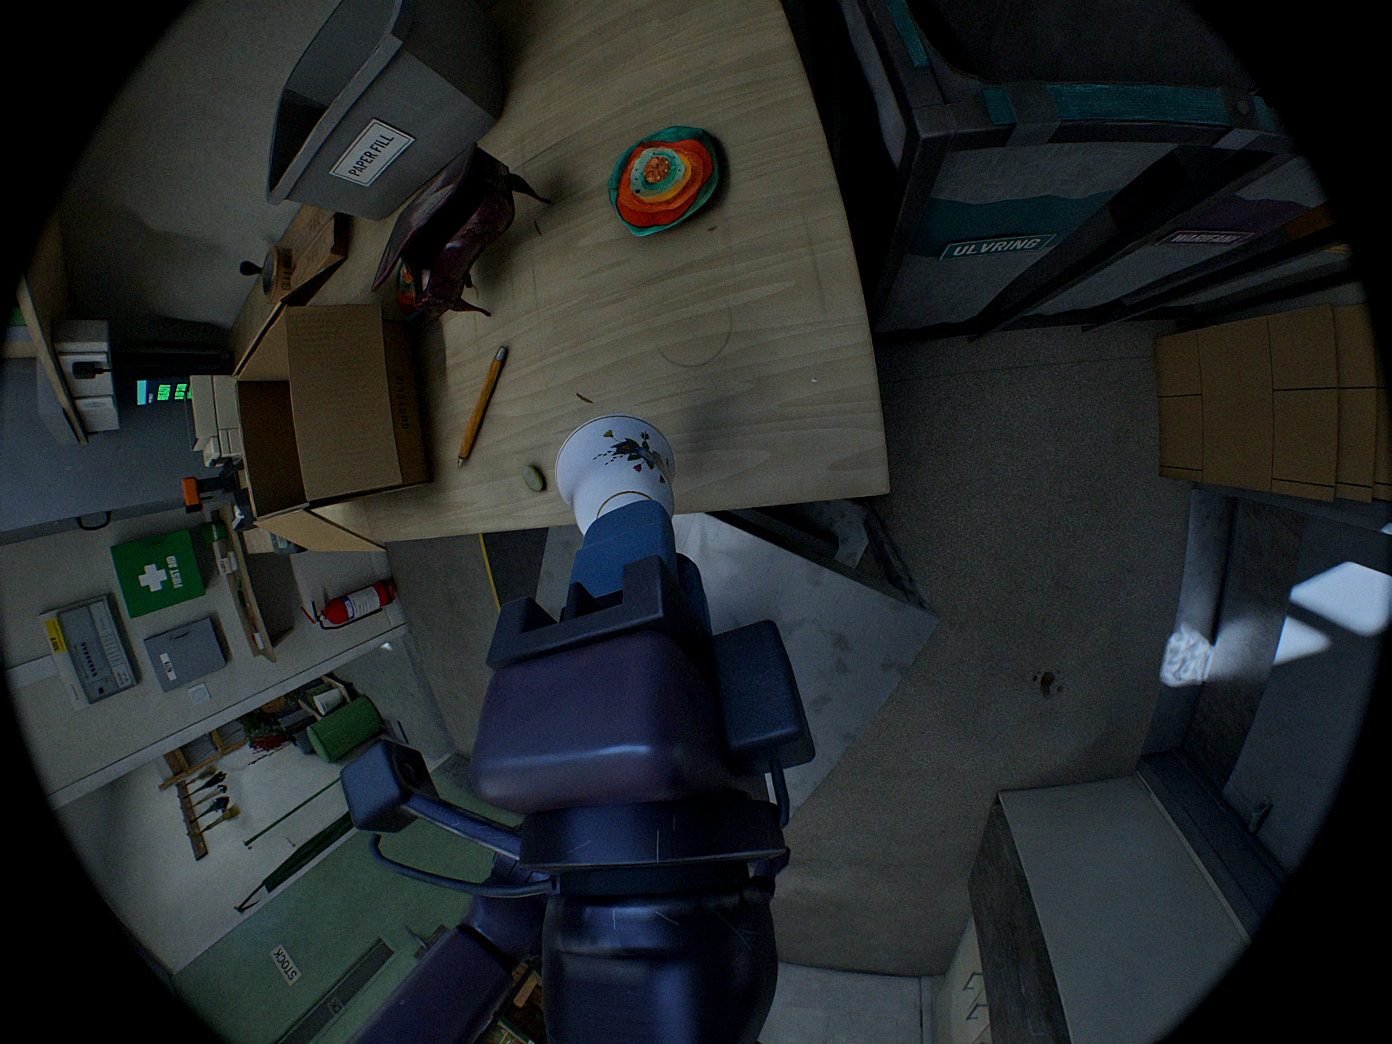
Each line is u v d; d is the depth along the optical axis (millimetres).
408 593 2042
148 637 857
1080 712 934
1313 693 343
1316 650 355
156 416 660
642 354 302
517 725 73
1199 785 630
